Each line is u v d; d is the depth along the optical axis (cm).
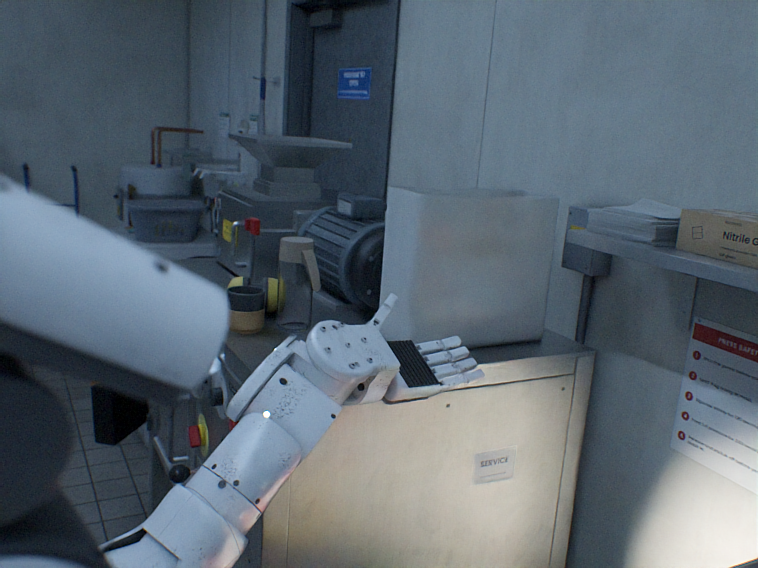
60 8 438.7
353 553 138.2
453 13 207.6
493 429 147.3
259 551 129.0
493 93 192.8
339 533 135.5
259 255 188.1
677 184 142.5
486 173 197.1
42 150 452.2
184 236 395.0
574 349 154.7
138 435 354.4
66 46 444.9
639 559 155.7
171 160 462.0
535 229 151.1
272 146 187.5
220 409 147.8
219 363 147.1
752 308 129.7
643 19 148.1
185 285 24.0
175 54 474.7
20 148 446.4
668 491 148.0
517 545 158.8
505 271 150.6
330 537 134.8
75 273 20.9
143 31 462.6
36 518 24.5
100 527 277.5
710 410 138.0
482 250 146.7
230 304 148.0
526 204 147.3
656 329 148.6
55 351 21.5
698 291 139.4
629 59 151.7
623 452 158.2
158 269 23.4
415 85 227.8
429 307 142.7
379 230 163.9
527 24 179.5
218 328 24.4
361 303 166.3
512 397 147.7
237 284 159.7
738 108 130.3
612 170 157.1
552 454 157.1
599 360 163.1
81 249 21.3
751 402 130.5
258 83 359.7
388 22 238.7
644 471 153.2
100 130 464.7
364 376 78.3
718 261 114.7
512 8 184.4
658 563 151.2
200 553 65.6
